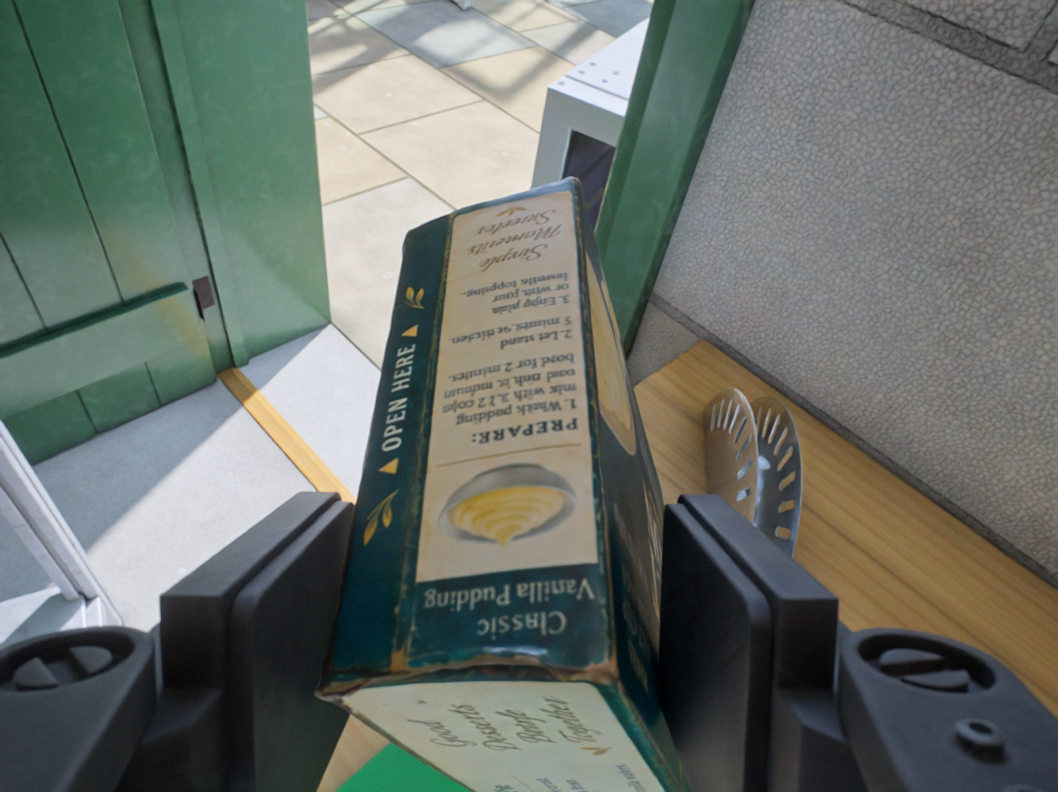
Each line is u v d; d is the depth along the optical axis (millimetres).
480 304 106
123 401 1385
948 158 338
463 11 3275
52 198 1060
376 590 80
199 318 1394
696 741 78
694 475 409
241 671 59
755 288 450
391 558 82
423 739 88
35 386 1210
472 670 73
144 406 1430
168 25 1043
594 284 113
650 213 462
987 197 334
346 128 2381
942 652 56
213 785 56
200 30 1091
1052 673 357
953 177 340
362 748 283
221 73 1156
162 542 1271
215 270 1371
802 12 355
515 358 97
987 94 315
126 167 1111
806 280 422
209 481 1372
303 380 1587
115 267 1201
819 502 410
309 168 1397
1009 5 295
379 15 3083
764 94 388
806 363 448
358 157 2262
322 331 1702
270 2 1142
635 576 90
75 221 1106
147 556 1249
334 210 2046
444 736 87
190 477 1371
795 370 457
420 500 86
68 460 1353
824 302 420
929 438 411
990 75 311
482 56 2960
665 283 502
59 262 1127
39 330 1172
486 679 73
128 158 1105
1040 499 381
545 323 100
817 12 350
